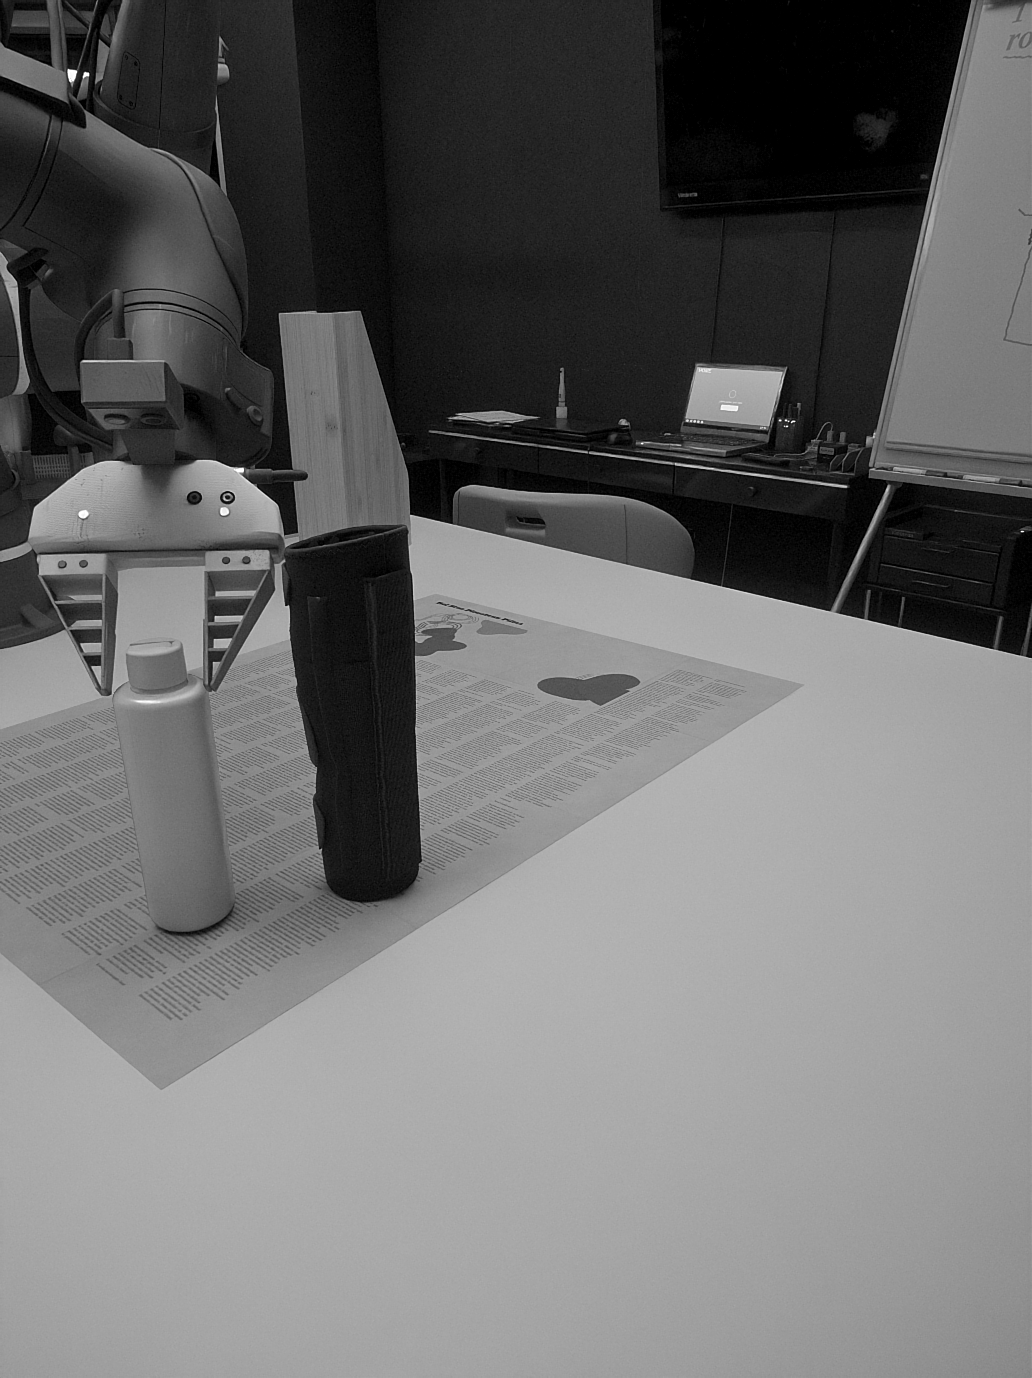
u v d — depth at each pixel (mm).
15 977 554
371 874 611
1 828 707
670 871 649
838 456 2938
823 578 3456
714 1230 403
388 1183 425
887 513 2976
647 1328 365
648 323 3668
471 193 4089
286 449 4794
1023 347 2133
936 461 2278
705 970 555
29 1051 501
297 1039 507
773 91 3010
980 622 3121
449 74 3999
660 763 794
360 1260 392
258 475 591
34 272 612
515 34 3729
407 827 611
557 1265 389
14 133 531
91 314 541
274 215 4368
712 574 3773
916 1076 480
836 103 2900
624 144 3535
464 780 770
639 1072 484
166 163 601
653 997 534
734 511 3631
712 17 3048
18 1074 486
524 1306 373
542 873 648
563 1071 485
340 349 1158
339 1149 442
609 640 1070
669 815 717
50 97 540
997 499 2986
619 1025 514
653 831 696
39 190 548
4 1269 389
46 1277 386
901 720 869
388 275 4559
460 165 4089
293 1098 470
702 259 3446
